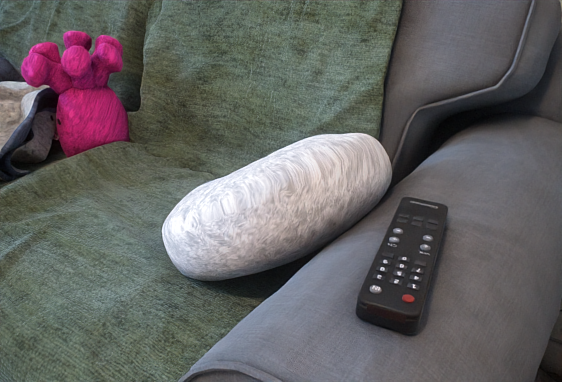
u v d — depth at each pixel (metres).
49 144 0.920
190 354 0.524
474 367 0.378
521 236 0.525
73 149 0.900
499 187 0.598
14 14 1.192
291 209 0.508
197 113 0.890
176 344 0.532
